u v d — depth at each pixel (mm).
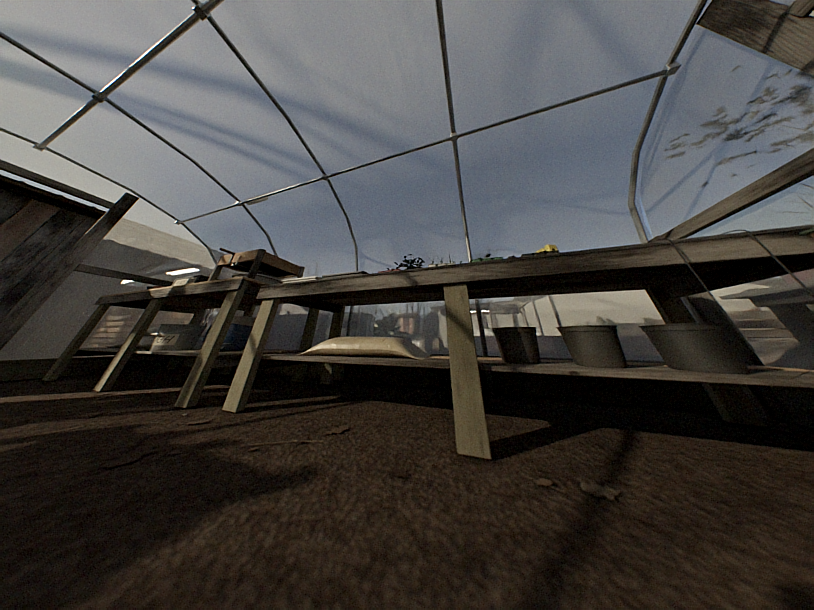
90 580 254
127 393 1119
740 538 318
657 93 1056
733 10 772
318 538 311
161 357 1388
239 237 2368
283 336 1957
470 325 676
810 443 626
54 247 2431
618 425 745
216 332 1031
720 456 546
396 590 247
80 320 2528
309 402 988
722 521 348
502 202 1542
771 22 690
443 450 566
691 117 984
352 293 1223
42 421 734
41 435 629
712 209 921
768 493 413
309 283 997
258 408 894
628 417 828
